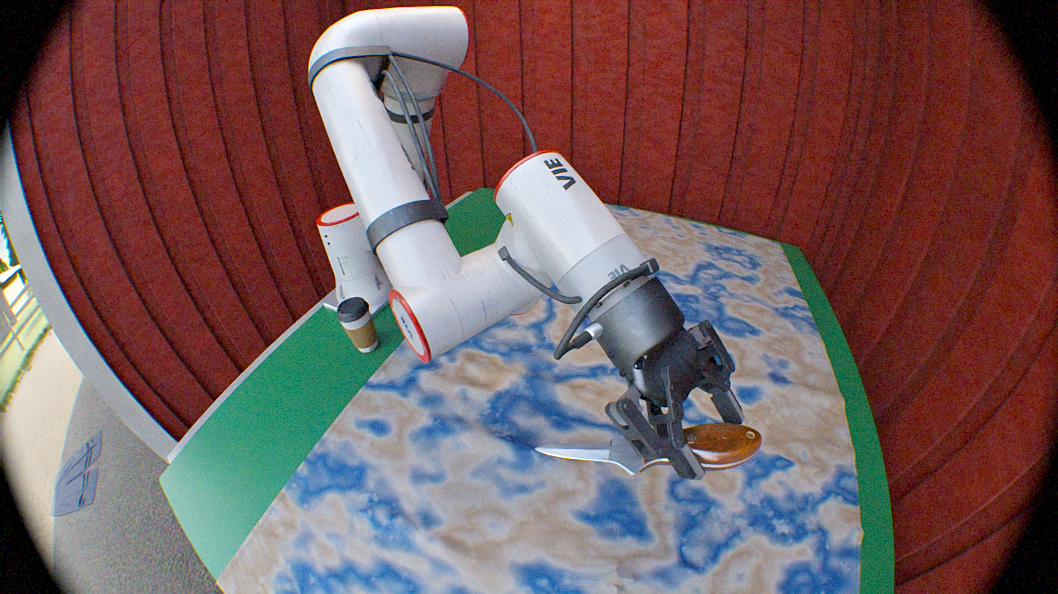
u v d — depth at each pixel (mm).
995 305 159
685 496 381
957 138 222
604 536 351
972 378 202
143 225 636
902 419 397
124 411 577
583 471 427
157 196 674
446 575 312
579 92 1065
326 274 1610
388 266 306
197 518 289
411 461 443
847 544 246
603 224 261
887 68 427
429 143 331
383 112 315
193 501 310
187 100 645
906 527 243
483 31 1030
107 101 314
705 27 734
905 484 316
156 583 421
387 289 746
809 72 655
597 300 232
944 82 203
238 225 1058
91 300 455
